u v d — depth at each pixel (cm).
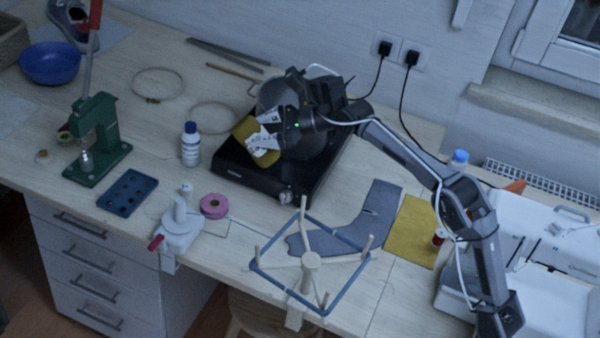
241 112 178.2
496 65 180.2
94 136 163.2
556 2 160.6
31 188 147.5
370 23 174.9
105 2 212.6
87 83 138.5
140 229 142.4
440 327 133.2
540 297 131.9
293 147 153.9
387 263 144.0
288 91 165.5
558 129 171.6
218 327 210.2
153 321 177.0
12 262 219.4
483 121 179.8
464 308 131.6
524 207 121.5
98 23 133.2
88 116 141.7
